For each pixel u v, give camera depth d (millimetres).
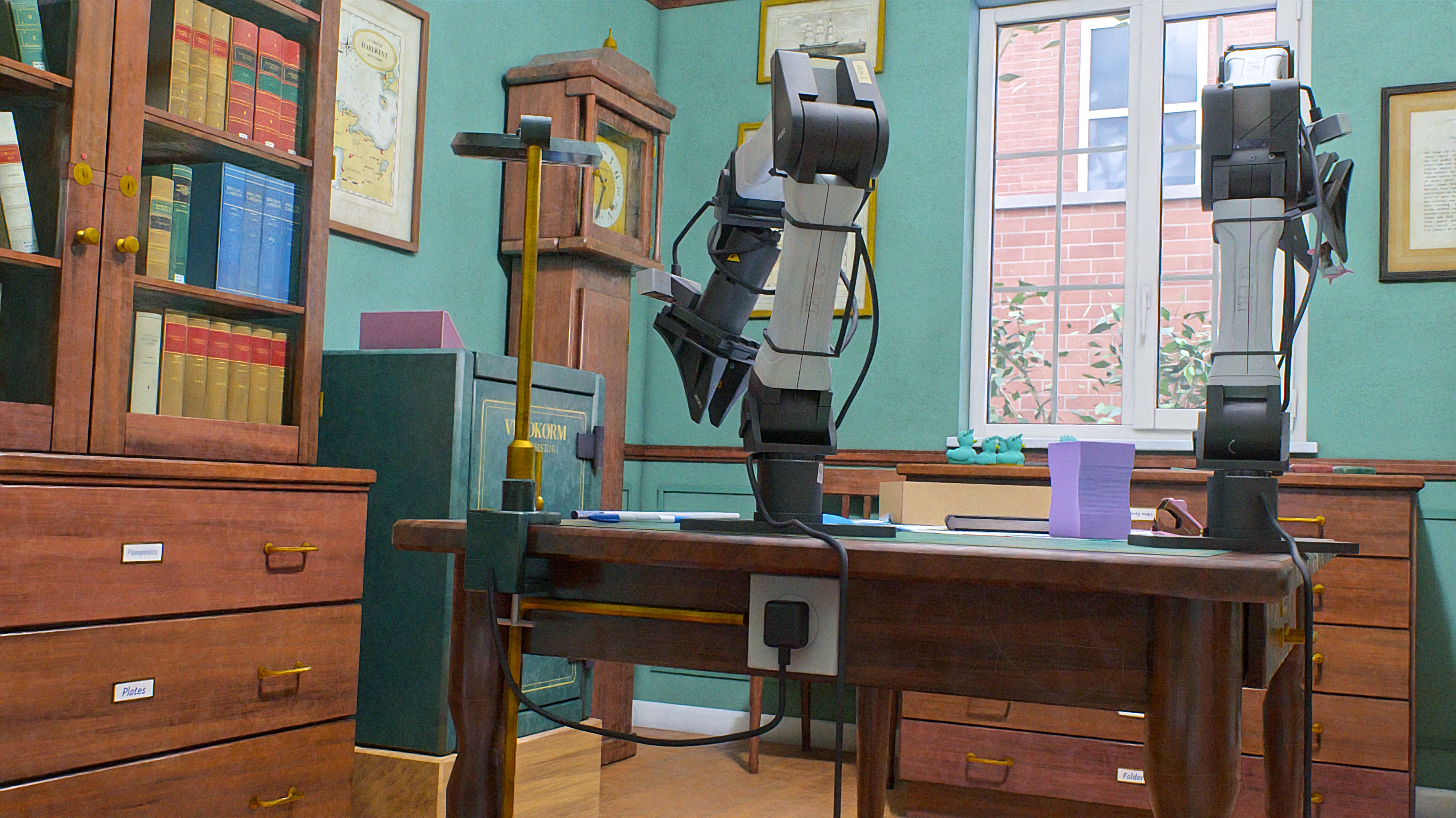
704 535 1188
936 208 4381
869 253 4444
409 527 1314
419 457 2884
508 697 1309
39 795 2086
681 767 4013
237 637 2442
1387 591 3007
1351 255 3861
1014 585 1071
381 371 2941
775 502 1272
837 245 1242
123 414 2384
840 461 4450
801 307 1256
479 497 2925
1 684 2027
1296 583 1118
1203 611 1042
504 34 4005
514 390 3040
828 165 1214
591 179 3912
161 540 2288
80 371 2305
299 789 2585
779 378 1278
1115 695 1088
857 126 1205
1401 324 3796
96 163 2331
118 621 2238
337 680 2676
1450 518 3707
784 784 3827
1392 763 2980
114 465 2194
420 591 2859
